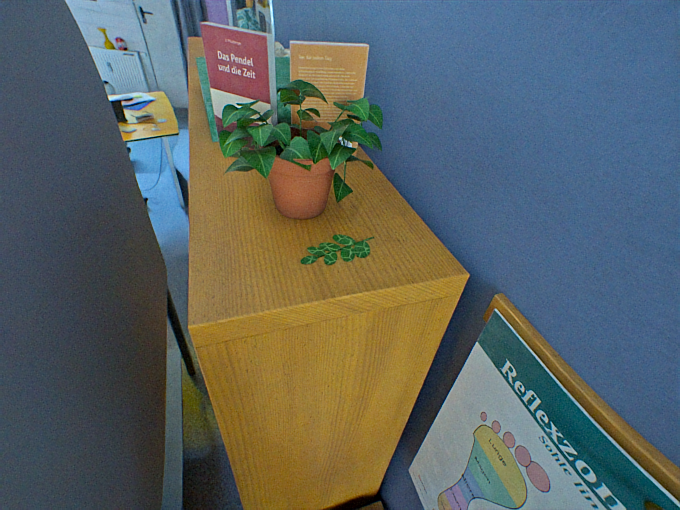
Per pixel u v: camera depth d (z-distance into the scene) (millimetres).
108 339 723
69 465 529
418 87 526
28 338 467
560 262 338
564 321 344
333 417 584
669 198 258
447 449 557
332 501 887
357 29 704
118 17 4563
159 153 4130
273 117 582
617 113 278
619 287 292
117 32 4653
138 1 4485
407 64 546
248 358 415
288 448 610
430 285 428
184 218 3181
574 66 303
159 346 1164
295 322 398
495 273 424
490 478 462
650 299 275
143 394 898
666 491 286
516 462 410
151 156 4061
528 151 355
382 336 471
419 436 697
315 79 585
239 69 557
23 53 646
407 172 591
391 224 511
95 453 601
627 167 275
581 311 325
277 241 466
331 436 631
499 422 427
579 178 309
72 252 628
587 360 328
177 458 1495
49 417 490
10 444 430
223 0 1206
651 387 289
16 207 494
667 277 265
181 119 4952
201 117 786
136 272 1036
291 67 569
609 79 282
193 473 1657
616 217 286
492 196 411
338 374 501
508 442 417
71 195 670
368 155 737
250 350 406
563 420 339
